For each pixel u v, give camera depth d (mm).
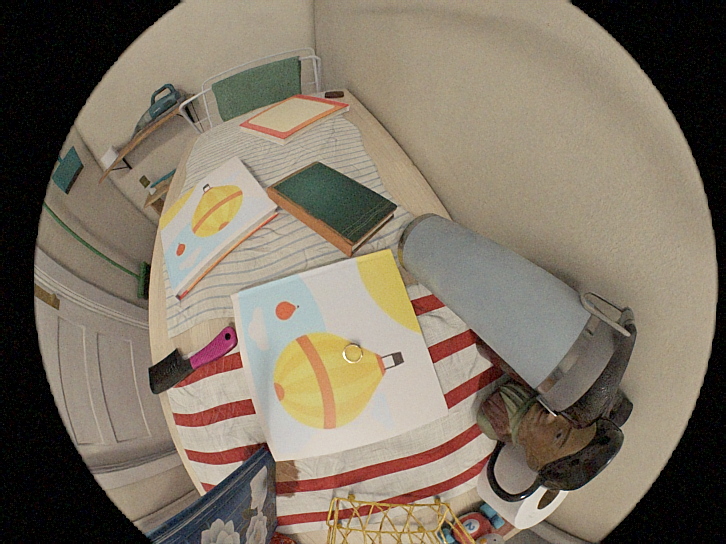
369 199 275
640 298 69
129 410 417
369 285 240
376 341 220
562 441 86
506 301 126
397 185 326
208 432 174
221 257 252
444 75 175
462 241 171
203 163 335
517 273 129
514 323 119
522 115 123
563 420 99
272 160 334
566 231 137
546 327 100
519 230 197
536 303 110
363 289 238
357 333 221
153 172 704
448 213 321
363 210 263
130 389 504
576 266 136
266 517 111
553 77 66
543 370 97
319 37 474
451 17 89
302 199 254
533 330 107
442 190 311
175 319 220
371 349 217
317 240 279
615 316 98
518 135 142
